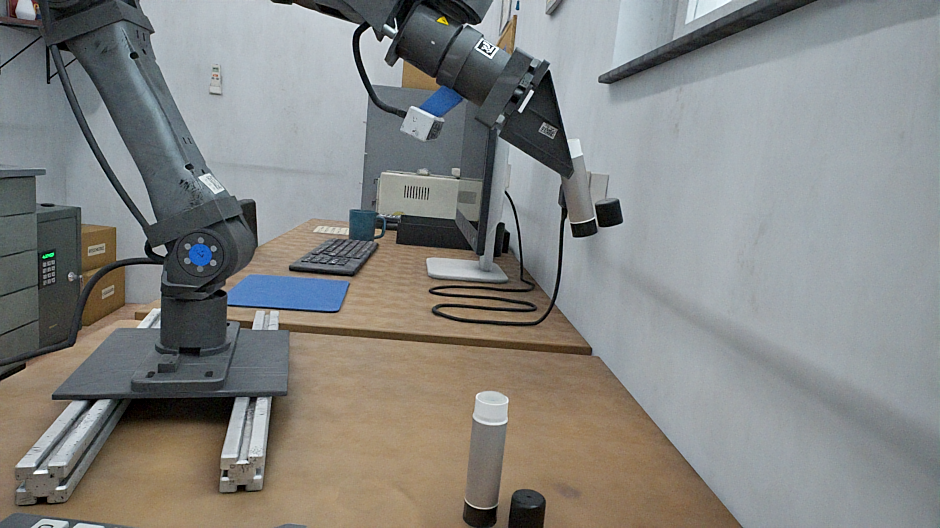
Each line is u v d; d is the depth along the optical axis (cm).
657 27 94.6
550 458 54.7
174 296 56.6
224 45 327.8
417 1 55.1
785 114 47.3
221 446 51.3
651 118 76.0
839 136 40.9
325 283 113.5
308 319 90.6
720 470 52.3
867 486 35.9
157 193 55.8
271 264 128.0
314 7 56.4
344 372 70.7
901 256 34.8
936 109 33.4
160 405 57.9
